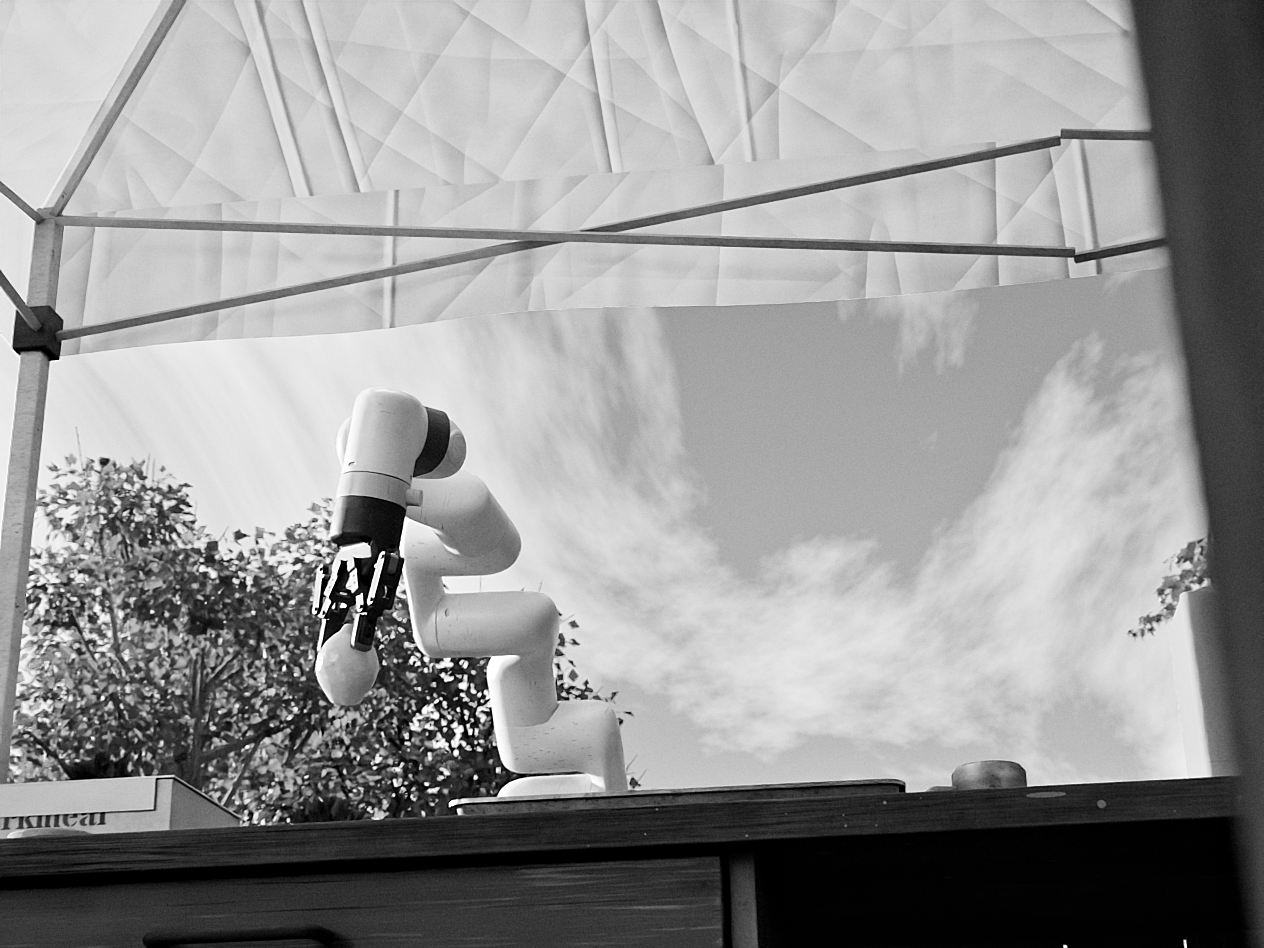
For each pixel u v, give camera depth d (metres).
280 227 2.869
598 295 2.803
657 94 2.798
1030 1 2.665
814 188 2.804
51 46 2.712
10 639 2.671
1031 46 2.718
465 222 2.891
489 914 1.625
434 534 2.431
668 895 1.613
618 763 2.562
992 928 2.066
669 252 2.829
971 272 2.759
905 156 2.851
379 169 2.913
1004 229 2.778
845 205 2.832
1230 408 0.177
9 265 2.879
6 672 2.653
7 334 2.851
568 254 2.838
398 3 2.723
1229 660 0.187
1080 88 2.769
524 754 2.548
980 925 2.045
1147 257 2.721
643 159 2.883
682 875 1.618
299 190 2.946
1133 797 1.571
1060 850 1.669
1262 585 0.168
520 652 2.476
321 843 1.639
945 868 1.735
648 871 1.622
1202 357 0.189
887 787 1.687
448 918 1.628
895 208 2.819
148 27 2.792
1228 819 1.565
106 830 1.796
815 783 1.687
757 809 1.604
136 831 1.792
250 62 2.808
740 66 2.756
